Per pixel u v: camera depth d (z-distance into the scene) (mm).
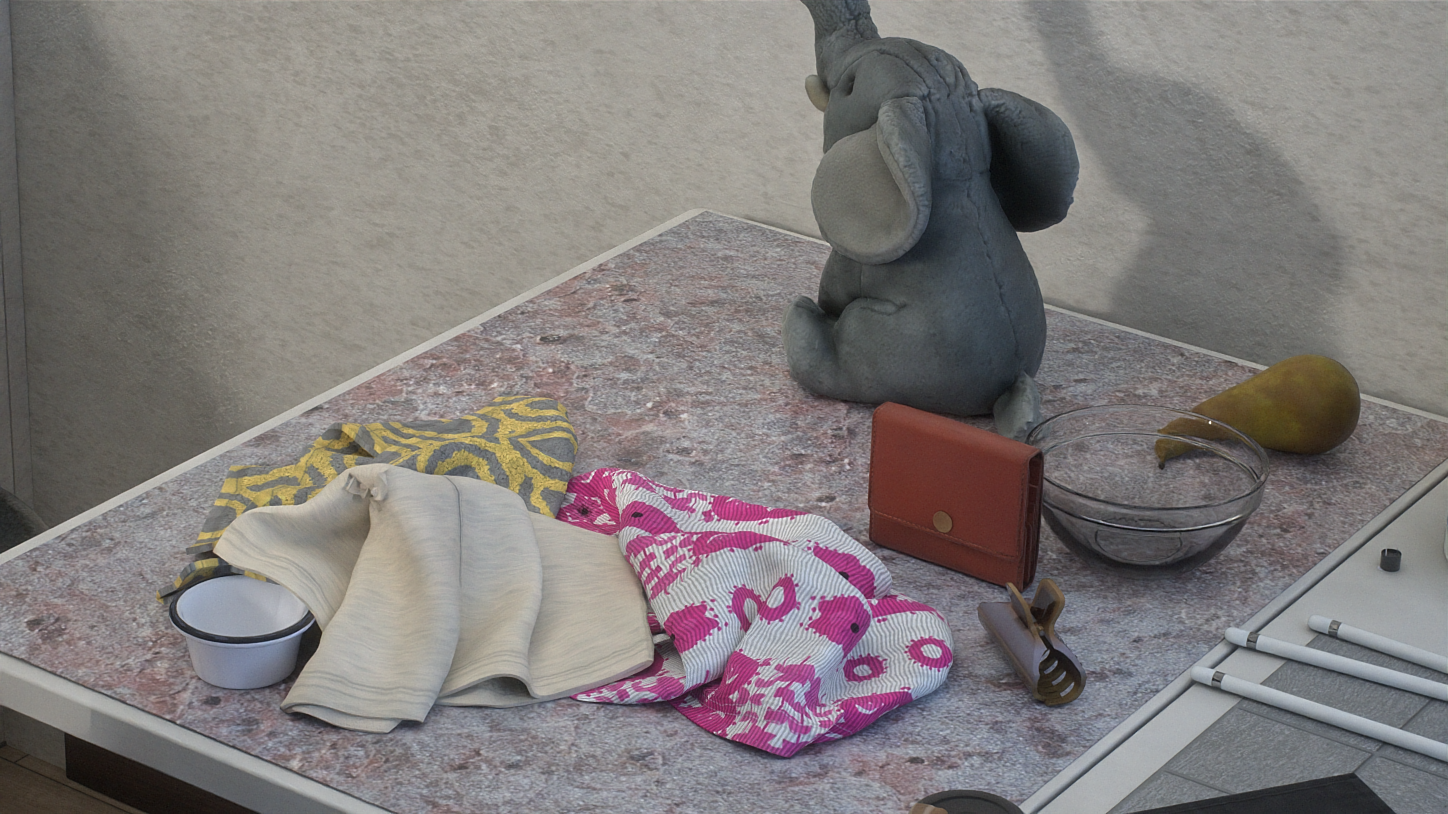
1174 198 2439
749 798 1872
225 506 2140
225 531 2000
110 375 3106
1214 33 2381
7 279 3113
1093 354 2402
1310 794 1891
